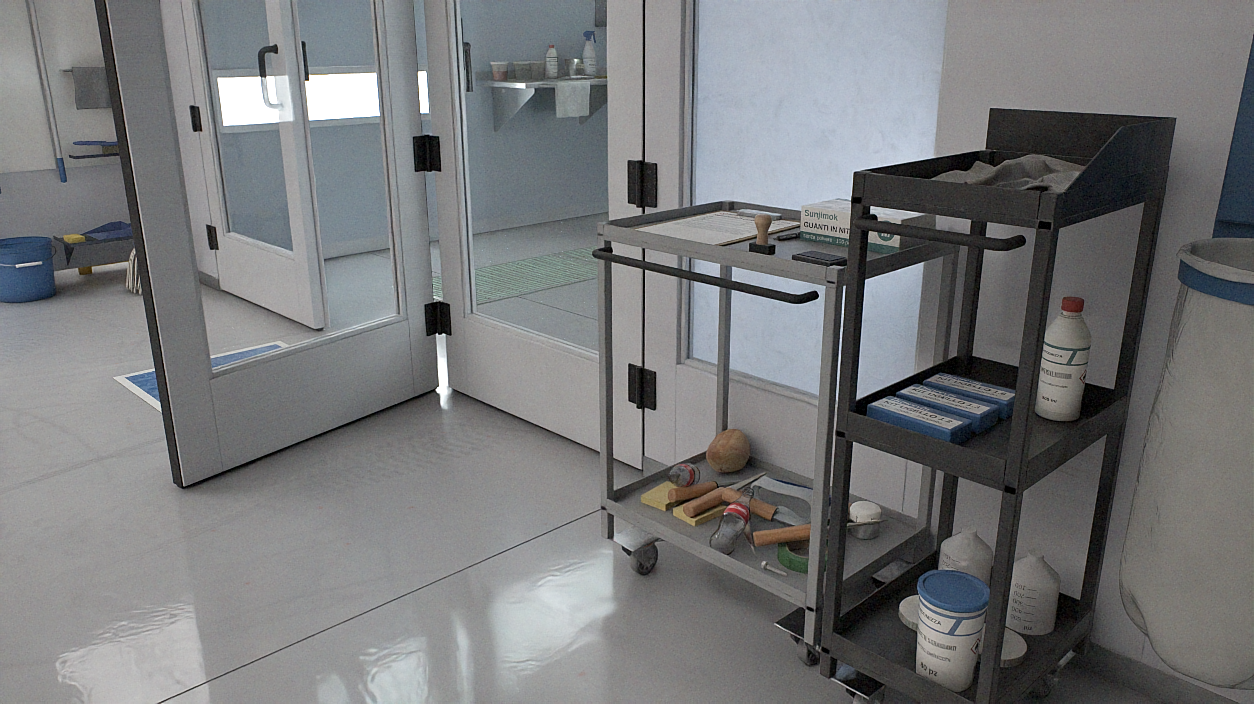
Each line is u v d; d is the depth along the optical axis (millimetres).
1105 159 1298
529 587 2142
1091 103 1635
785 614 2040
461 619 2025
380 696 1790
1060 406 1561
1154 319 1639
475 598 2101
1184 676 1734
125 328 4044
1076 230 1699
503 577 2182
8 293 4414
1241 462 1590
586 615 2038
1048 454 1392
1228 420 1591
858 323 1482
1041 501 1857
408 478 2670
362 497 2561
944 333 1858
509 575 2190
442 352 3728
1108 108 1618
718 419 2343
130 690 1809
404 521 2434
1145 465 1702
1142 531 1731
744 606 2069
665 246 1813
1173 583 1712
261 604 2081
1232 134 1498
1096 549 1673
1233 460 1598
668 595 2110
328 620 2023
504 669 1866
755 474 2270
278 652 1919
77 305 4390
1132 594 1769
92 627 2001
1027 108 1714
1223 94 1495
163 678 1842
